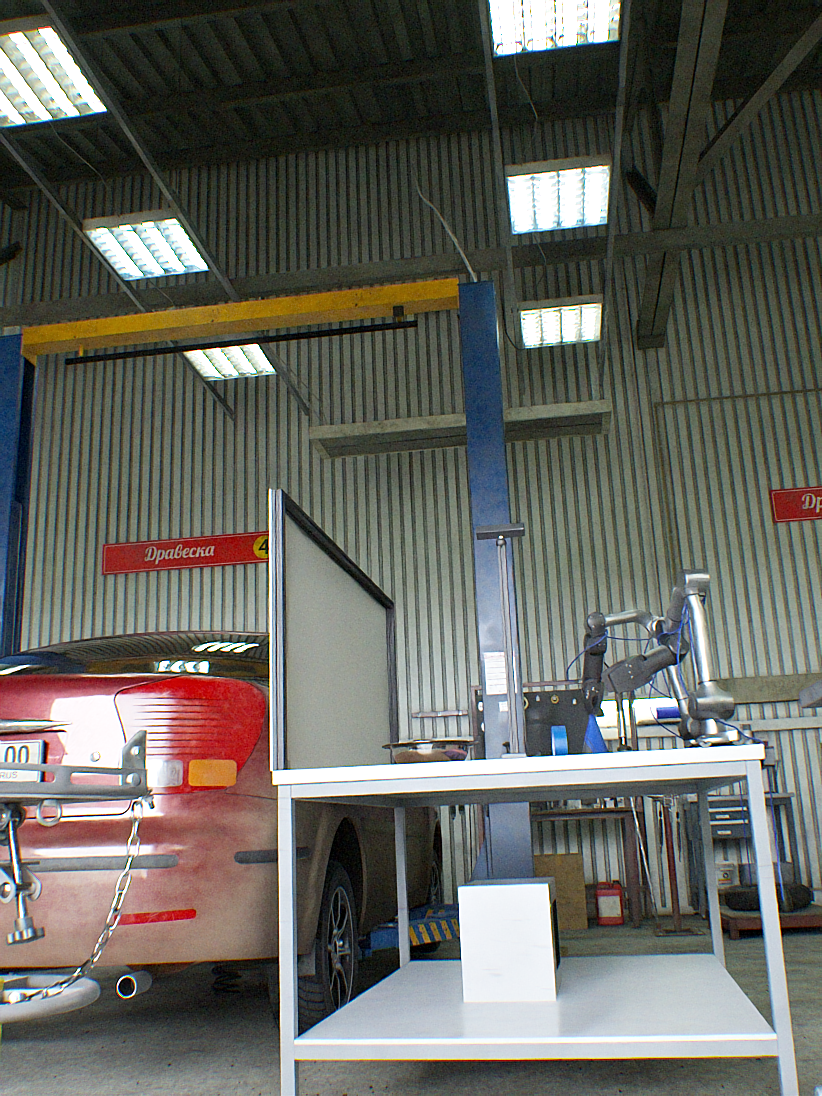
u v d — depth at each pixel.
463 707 8.440
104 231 6.153
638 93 8.922
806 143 9.321
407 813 5.006
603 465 8.804
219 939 2.602
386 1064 3.137
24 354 6.128
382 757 3.839
